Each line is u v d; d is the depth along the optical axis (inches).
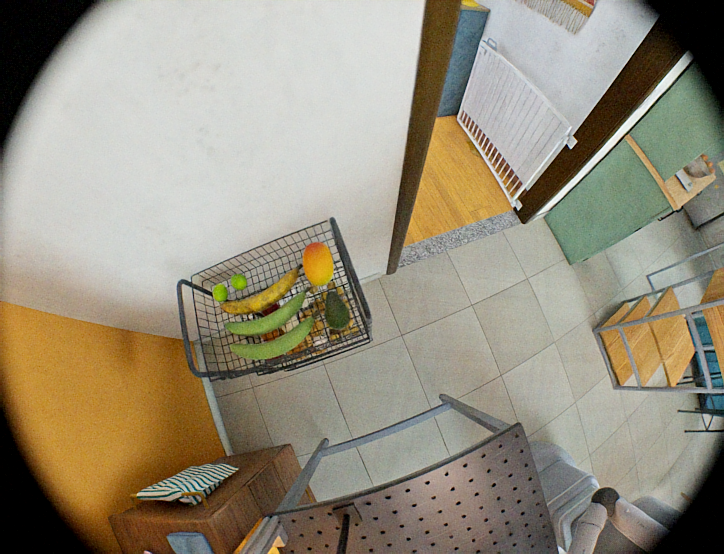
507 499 18.31
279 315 25.52
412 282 57.22
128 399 25.89
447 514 18.21
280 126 15.02
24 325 12.87
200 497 17.61
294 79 12.09
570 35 26.80
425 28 10.66
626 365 46.88
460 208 63.06
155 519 13.70
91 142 8.33
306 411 48.93
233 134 13.89
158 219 16.88
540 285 56.73
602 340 51.82
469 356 52.17
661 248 60.55
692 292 54.96
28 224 8.60
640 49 15.32
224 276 30.76
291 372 51.42
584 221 48.62
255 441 46.47
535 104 45.07
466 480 19.35
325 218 28.33
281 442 46.65
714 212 50.78
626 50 19.42
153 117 9.75
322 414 48.79
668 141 21.87
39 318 15.16
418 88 15.21
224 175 16.71
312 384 50.71
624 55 20.27
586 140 33.04
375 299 56.15
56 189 8.70
